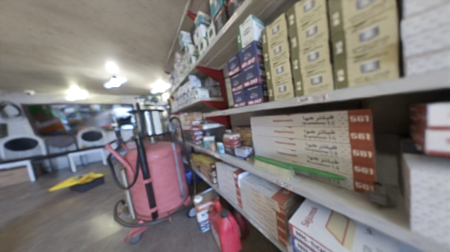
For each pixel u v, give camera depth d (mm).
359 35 205
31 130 2098
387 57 187
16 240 794
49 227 879
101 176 1473
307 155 377
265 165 456
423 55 164
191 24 859
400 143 256
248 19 378
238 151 599
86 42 1020
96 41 1019
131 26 898
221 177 733
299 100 295
